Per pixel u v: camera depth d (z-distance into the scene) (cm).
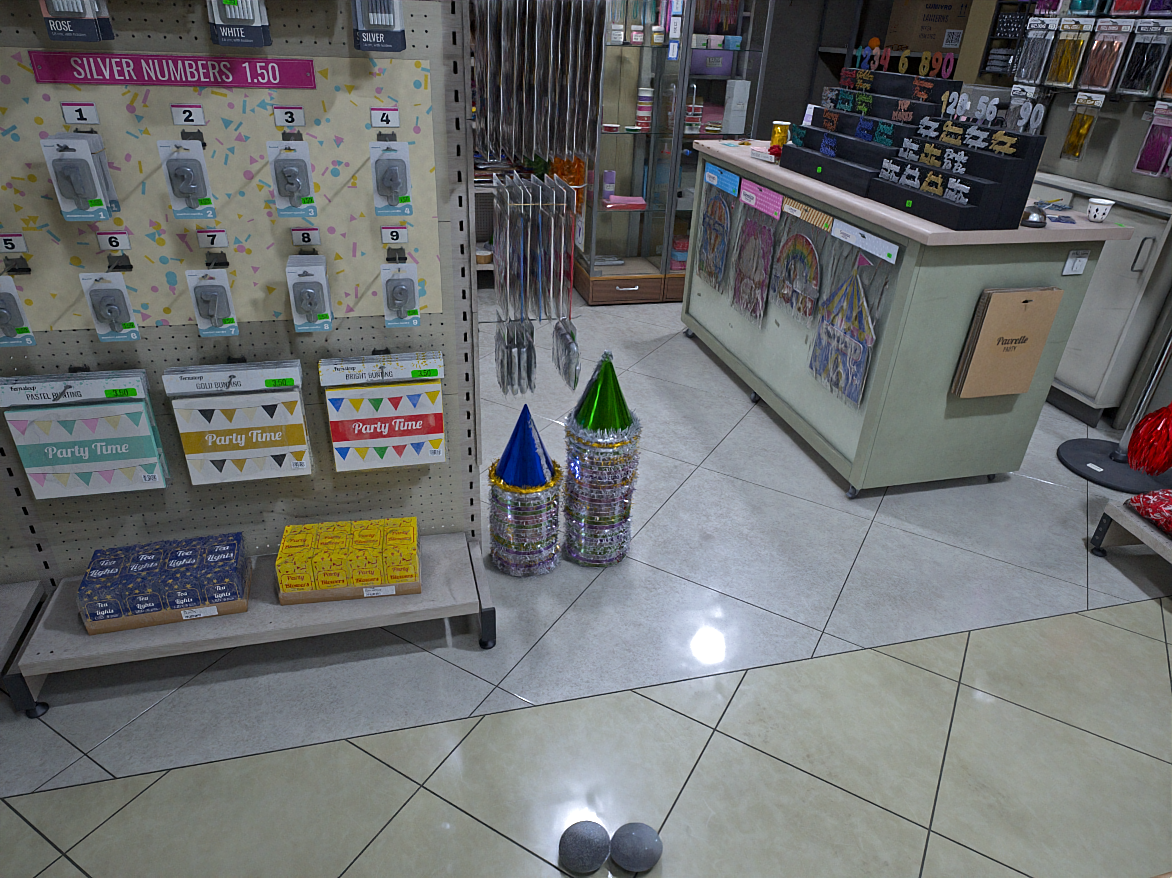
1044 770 161.6
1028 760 163.6
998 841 146.8
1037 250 217.9
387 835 142.8
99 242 144.8
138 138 138.4
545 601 201.9
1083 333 305.4
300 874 135.7
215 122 140.2
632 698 174.2
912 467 247.5
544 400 307.8
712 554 222.8
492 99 153.4
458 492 192.6
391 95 145.3
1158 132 266.5
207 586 163.8
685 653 187.3
